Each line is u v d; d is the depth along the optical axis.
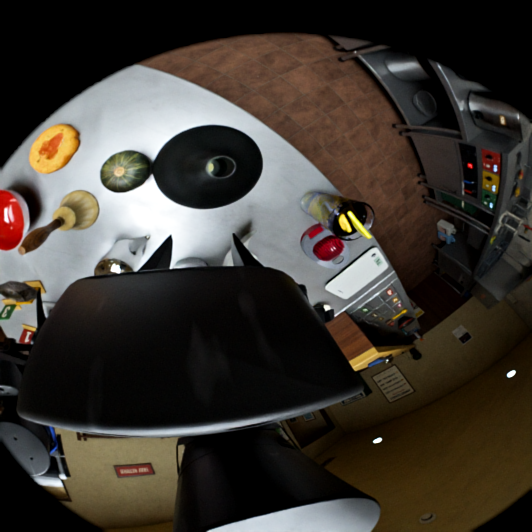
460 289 2.666
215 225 0.294
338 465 1.665
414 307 3.100
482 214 0.977
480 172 0.494
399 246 1.937
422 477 0.647
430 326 2.938
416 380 2.806
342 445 2.550
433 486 0.463
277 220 0.334
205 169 0.080
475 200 0.763
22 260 0.113
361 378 3.457
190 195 0.179
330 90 0.375
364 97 0.417
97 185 0.133
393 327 1.632
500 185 0.435
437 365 2.639
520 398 0.675
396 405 2.864
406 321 1.338
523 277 1.212
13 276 0.109
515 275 1.297
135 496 0.505
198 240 0.305
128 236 0.232
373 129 0.666
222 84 0.253
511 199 0.535
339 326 0.793
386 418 2.873
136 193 0.182
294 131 0.634
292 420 4.220
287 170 0.247
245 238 0.265
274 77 0.263
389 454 1.397
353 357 0.711
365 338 0.703
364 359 0.679
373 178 1.056
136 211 0.206
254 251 0.379
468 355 2.295
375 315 1.050
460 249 1.901
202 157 0.115
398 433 1.942
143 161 0.123
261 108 0.456
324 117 0.567
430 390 2.557
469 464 0.463
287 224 0.350
